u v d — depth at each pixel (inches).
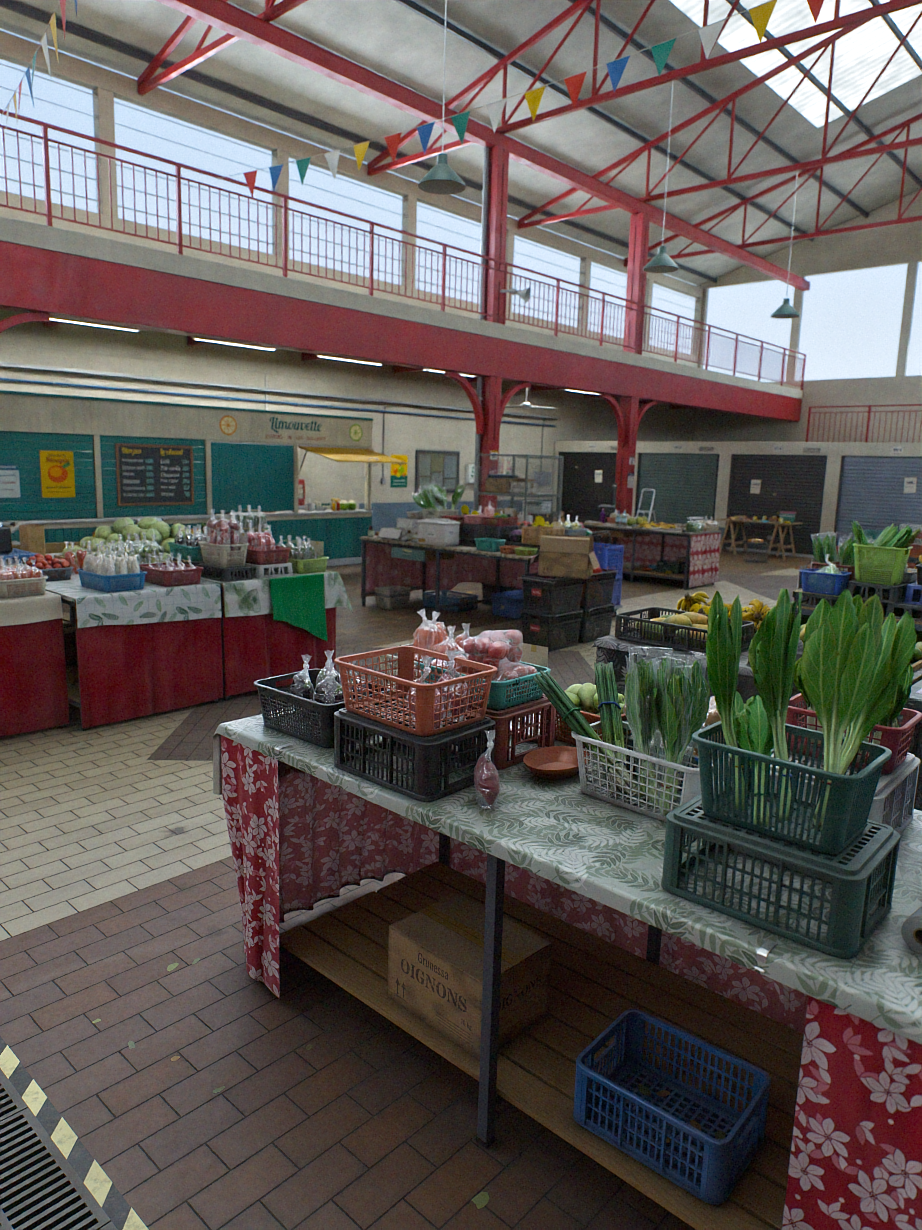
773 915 63.41
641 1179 75.59
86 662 208.82
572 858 74.93
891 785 77.49
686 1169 74.16
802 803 70.67
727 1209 72.70
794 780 62.61
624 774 86.49
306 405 624.47
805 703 89.17
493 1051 84.37
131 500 449.07
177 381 542.59
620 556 385.64
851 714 62.78
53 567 231.11
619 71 300.47
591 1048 82.97
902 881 72.23
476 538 351.20
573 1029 96.26
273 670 251.89
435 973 93.66
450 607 399.80
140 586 220.08
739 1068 81.75
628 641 169.40
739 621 70.86
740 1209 72.72
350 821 132.69
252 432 497.16
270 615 248.45
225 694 240.01
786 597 65.96
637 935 115.60
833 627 62.84
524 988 93.65
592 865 73.71
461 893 125.39
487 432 580.72
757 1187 75.02
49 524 418.40
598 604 337.63
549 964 96.59
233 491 493.93
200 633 231.63
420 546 371.19
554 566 318.14
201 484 478.87
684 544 529.58
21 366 472.45
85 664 208.65
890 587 212.68
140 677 219.76
